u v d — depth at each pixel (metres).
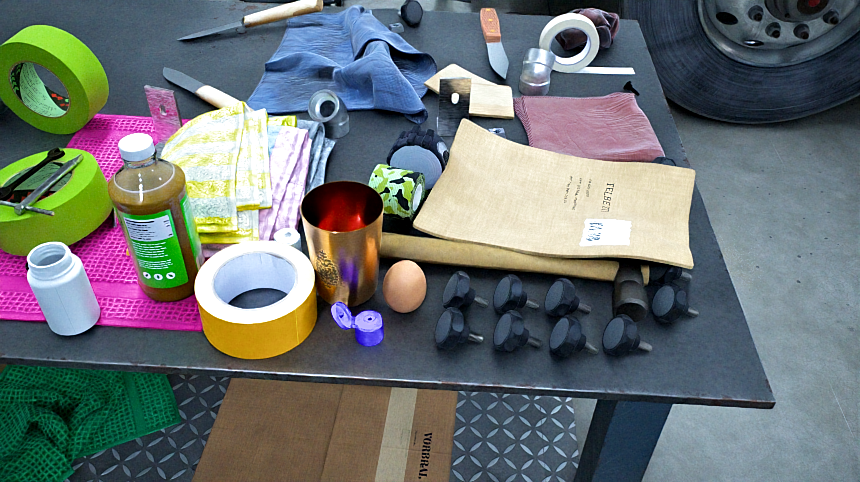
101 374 1.333
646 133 0.986
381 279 0.782
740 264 2.080
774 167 2.437
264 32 1.204
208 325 0.687
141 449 1.257
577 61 1.113
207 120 0.883
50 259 0.700
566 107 1.037
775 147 2.526
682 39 2.405
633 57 1.167
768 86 2.500
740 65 2.471
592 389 0.680
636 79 1.115
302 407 1.323
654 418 0.799
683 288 0.781
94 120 0.993
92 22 1.217
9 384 1.343
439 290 0.771
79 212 0.780
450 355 0.706
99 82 0.940
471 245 0.786
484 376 0.688
